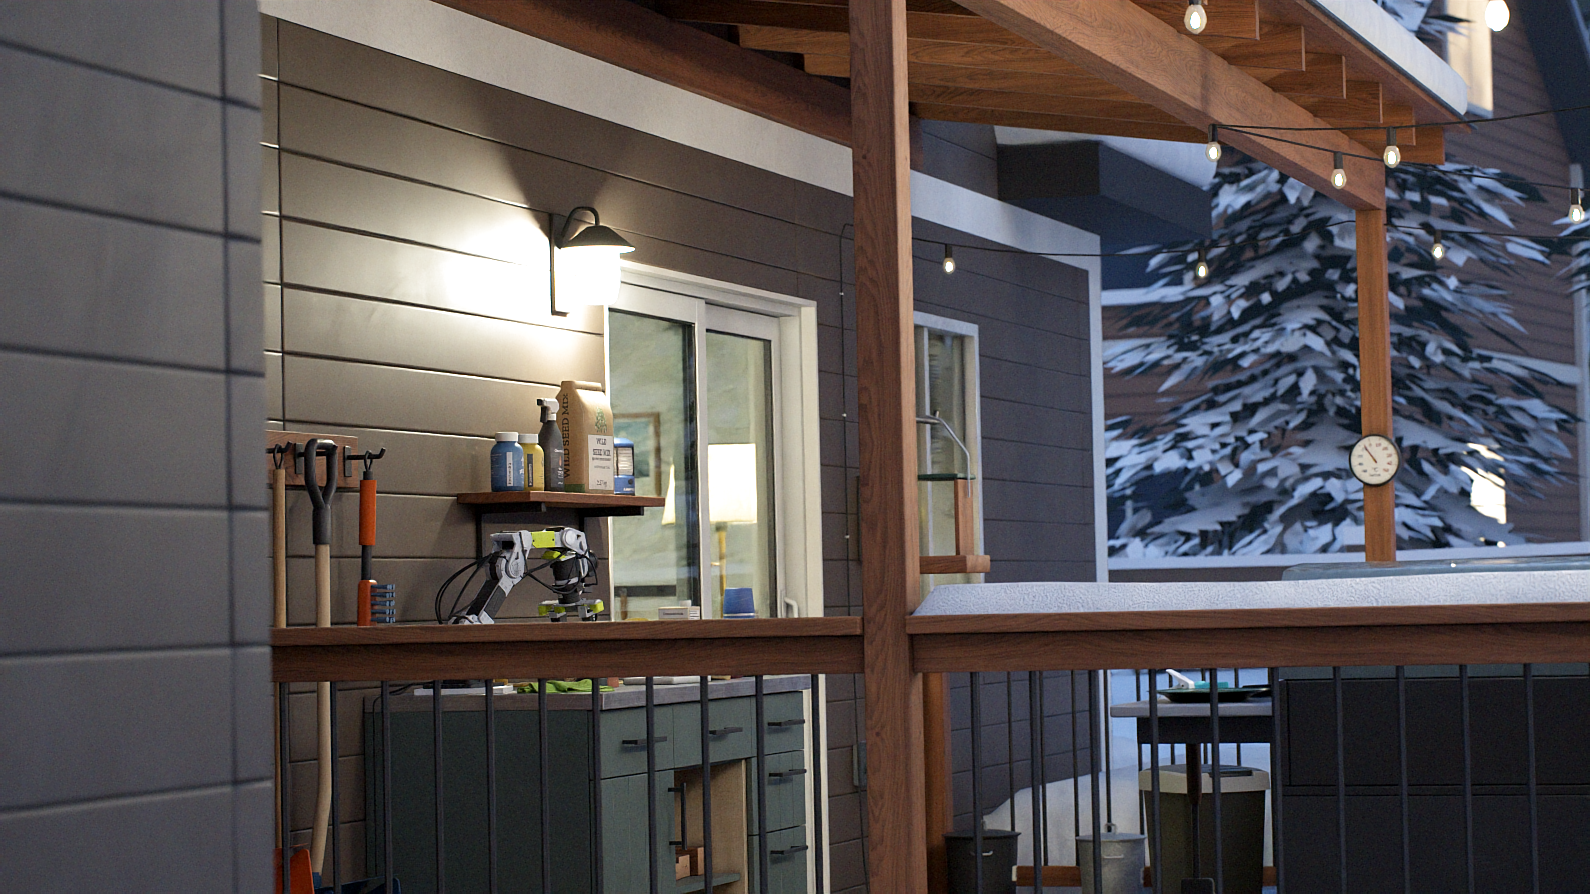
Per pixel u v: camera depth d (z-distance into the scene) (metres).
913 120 12.709
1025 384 14.154
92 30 3.804
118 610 3.812
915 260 12.813
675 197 10.557
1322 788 7.054
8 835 3.590
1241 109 10.052
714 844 9.286
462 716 8.392
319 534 8.116
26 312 3.658
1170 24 9.323
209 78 4.047
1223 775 10.132
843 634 6.940
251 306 4.120
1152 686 6.800
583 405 9.457
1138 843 12.168
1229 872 10.134
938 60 10.811
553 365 9.641
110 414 3.811
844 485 11.958
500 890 8.347
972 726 6.913
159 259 3.923
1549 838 6.910
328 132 8.408
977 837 6.901
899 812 6.914
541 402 9.282
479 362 9.181
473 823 8.374
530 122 9.550
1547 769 6.915
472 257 9.162
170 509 3.930
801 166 11.653
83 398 3.760
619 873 8.392
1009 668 6.880
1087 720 14.890
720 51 10.846
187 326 3.977
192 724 3.955
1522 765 6.931
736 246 11.042
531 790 8.330
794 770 9.471
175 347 3.950
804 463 11.717
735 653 7.060
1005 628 6.834
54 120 3.723
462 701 8.393
